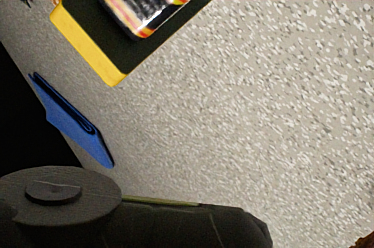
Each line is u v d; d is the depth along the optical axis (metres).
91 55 0.306
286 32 0.385
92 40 0.301
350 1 0.322
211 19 0.444
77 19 0.301
